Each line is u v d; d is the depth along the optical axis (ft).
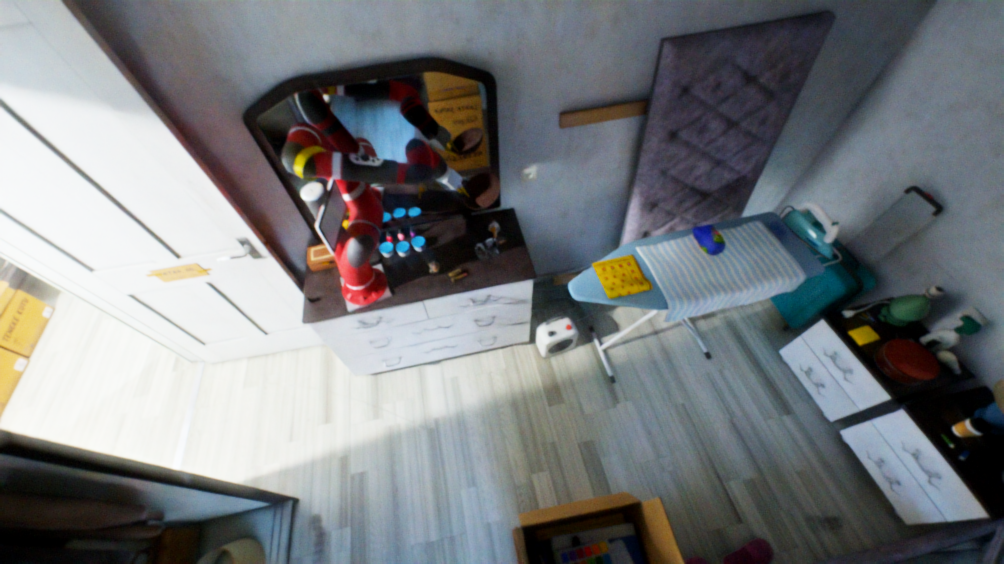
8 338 8.295
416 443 7.253
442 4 4.306
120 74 3.753
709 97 5.582
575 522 4.509
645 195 6.613
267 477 7.023
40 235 5.099
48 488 3.831
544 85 5.321
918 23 5.791
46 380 8.304
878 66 6.263
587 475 6.824
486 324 6.876
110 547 5.484
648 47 5.194
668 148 6.046
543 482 6.792
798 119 6.808
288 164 4.144
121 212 4.969
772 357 7.904
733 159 6.460
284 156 4.137
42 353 8.680
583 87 5.464
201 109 4.654
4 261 9.594
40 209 4.802
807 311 7.515
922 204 6.163
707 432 7.142
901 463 5.915
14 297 8.560
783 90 5.741
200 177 4.758
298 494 6.844
